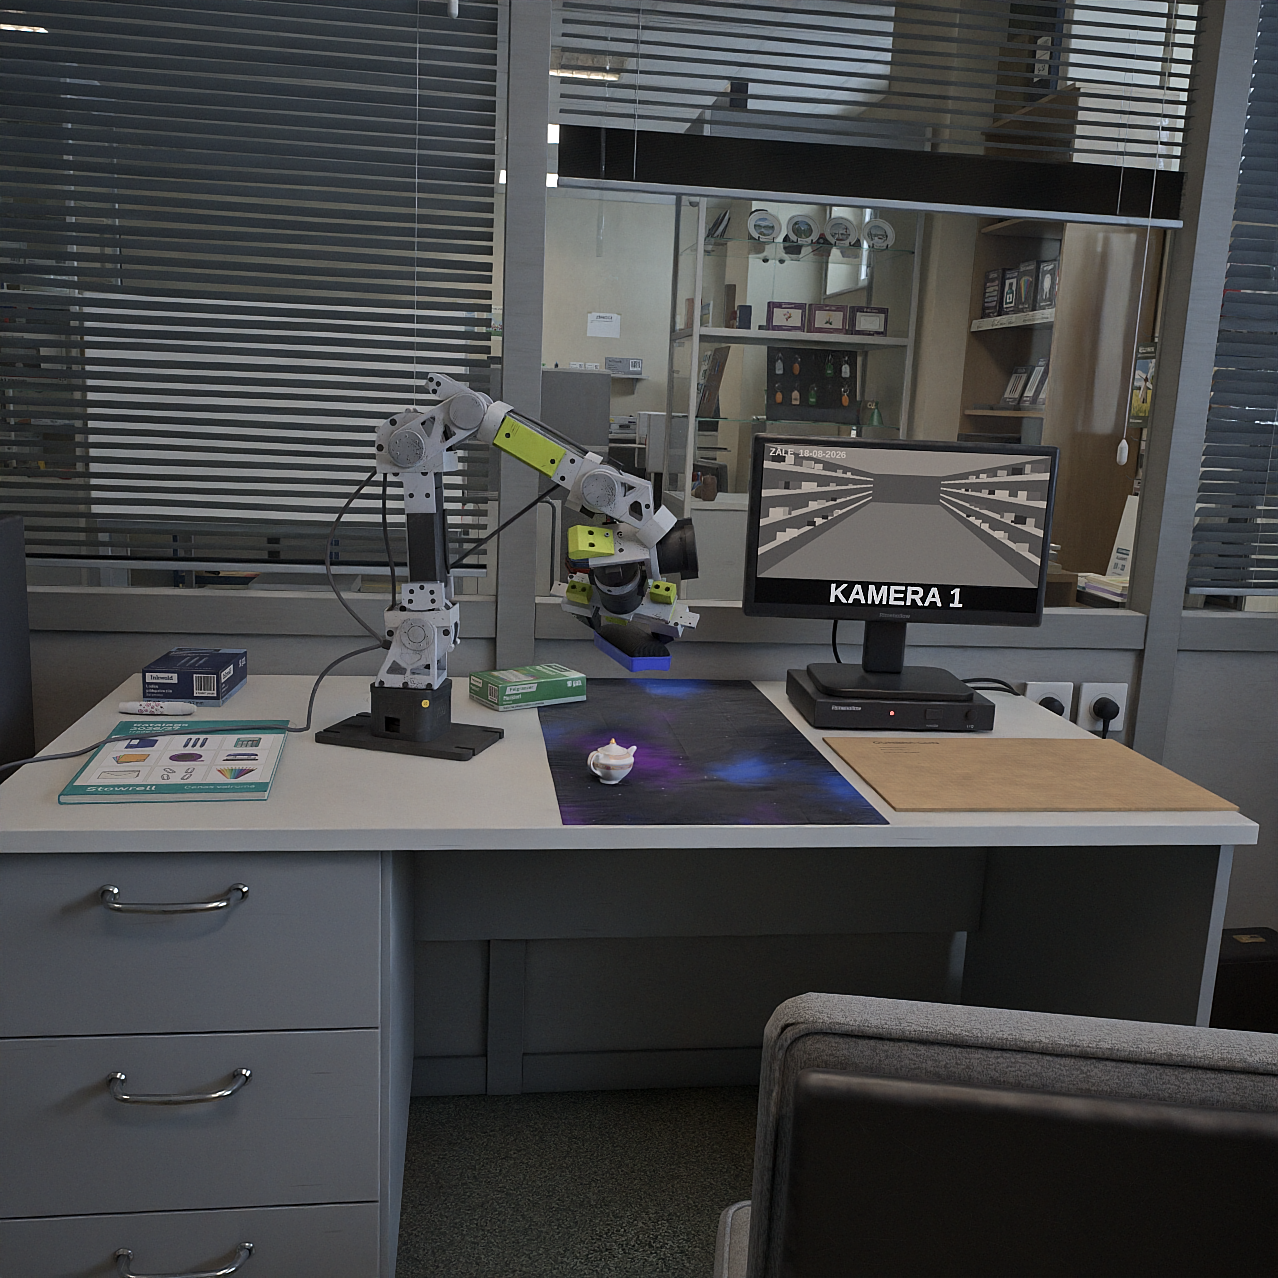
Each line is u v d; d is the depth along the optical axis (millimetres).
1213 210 1986
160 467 4102
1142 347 3968
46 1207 1314
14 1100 1287
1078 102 3991
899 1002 604
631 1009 2136
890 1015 593
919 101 5029
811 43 1884
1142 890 1608
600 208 11005
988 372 4880
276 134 1804
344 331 1874
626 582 1542
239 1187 1340
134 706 1644
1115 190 1982
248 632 1913
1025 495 1762
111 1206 1324
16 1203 1309
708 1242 1769
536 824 1294
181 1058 1302
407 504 1501
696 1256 1739
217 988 1293
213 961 1287
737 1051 2168
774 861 2036
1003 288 4649
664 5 5551
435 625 1523
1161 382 2084
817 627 2036
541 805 1355
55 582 4668
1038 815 1397
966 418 4904
